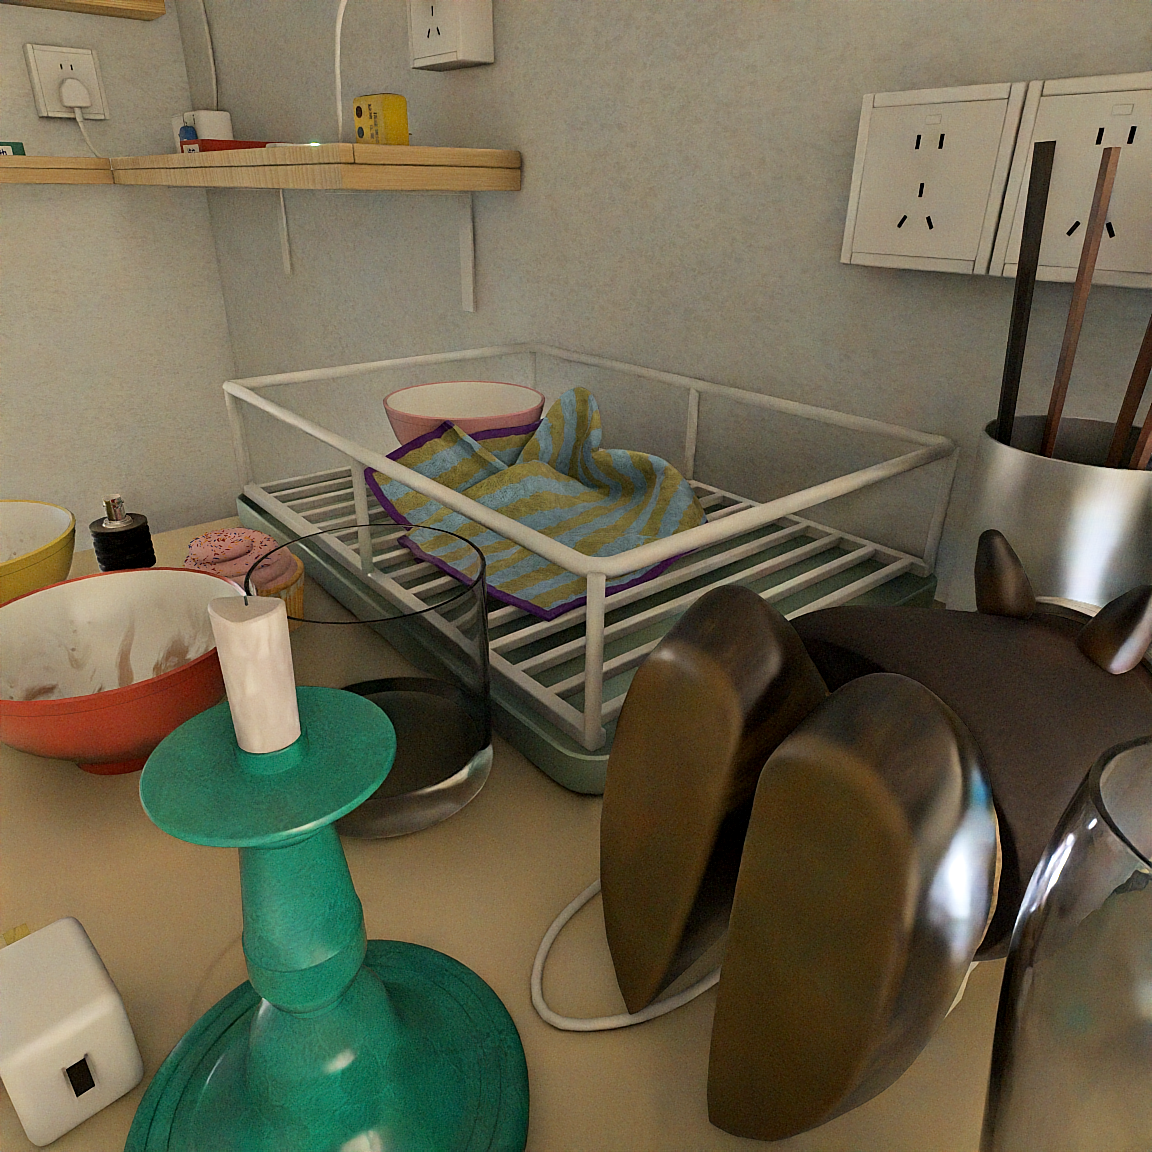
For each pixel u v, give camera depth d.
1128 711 0.228
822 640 0.217
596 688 0.311
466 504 0.347
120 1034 0.214
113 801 0.328
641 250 0.636
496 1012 0.236
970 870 0.169
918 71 0.447
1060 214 0.384
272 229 1.163
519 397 0.620
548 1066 0.231
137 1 1.124
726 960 0.202
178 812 0.151
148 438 1.393
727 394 0.553
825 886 0.174
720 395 0.559
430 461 0.518
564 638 0.443
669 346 0.640
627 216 0.638
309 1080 0.186
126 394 1.349
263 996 0.181
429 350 0.920
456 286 0.845
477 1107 0.211
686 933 0.221
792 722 0.205
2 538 0.473
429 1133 0.201
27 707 0.289
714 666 0.202
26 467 1.292
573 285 0.707
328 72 0.929
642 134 0.605
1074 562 0.331
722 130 0.552
